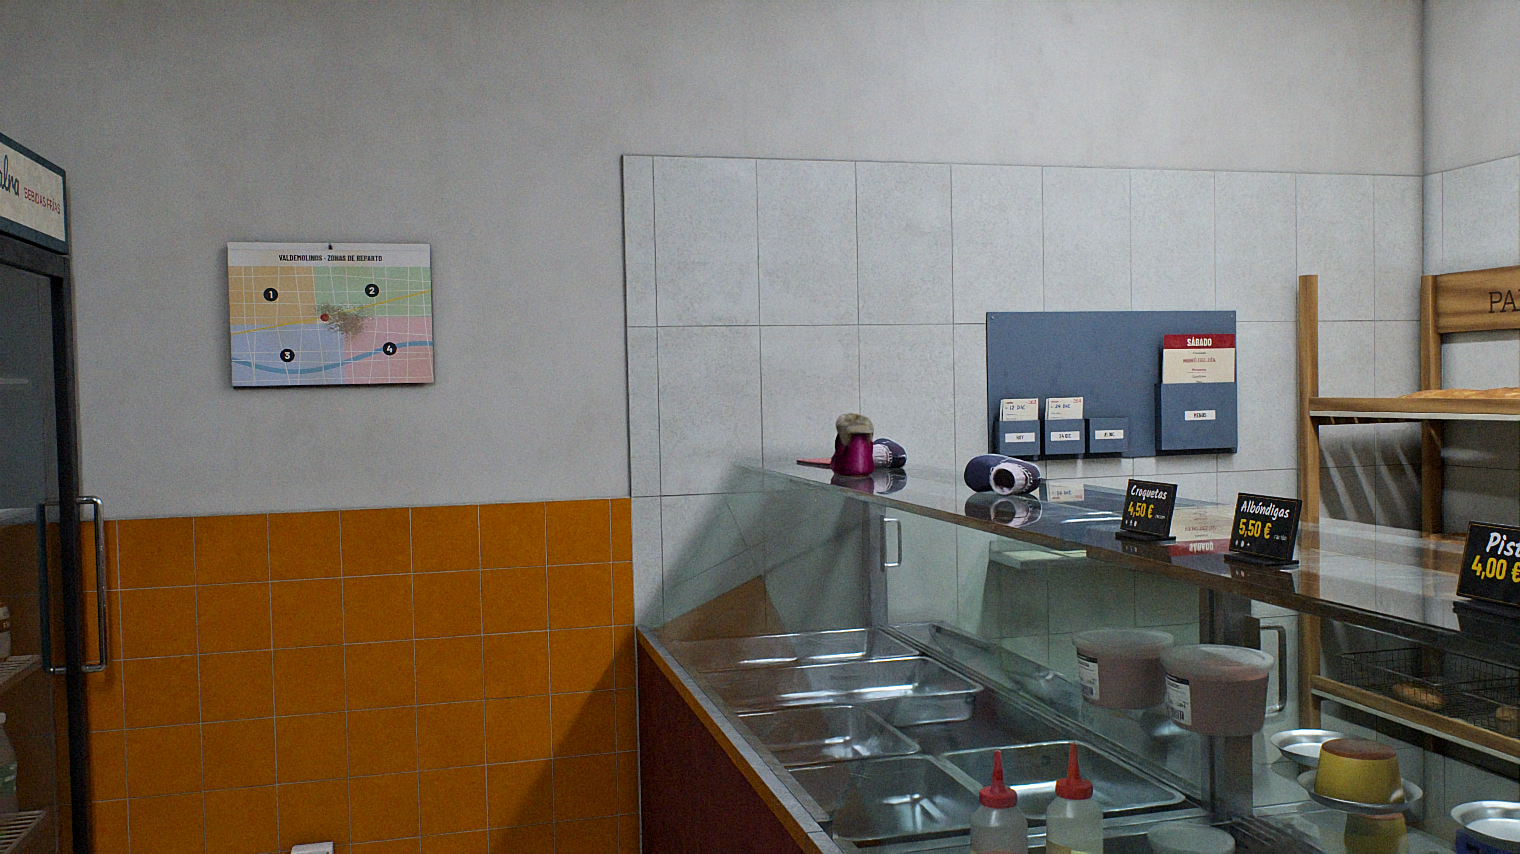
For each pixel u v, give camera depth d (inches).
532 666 113.28
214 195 105.71
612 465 114.90
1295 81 132.15
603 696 114.99
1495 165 126.79
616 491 115.06
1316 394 130.06
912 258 121.48
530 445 112.97
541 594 113.30
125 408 104.42
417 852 111.17
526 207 112.30
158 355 104.95
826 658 116.71
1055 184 125.11
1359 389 134.90
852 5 119.53
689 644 113.81
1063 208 125.41
